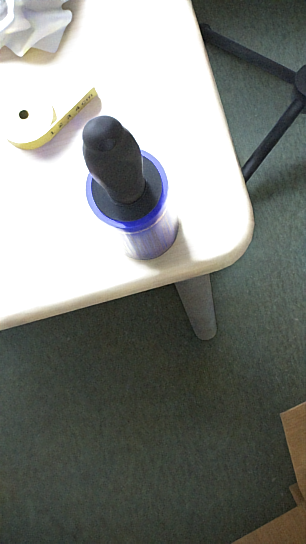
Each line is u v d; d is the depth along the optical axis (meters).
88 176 0.499
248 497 1.425
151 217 0.491
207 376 1.467
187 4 0.628
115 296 0.601
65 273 0.597
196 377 1.468
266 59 1.455
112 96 0.617
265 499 1.422
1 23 0.606
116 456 1.456
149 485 1.442
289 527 1.131
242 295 1.486
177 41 0.620
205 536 1.419
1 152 0.617
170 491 1.438
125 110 0.614
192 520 1.426
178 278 0.599
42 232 0.603
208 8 1.588
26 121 0.602
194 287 0.878
